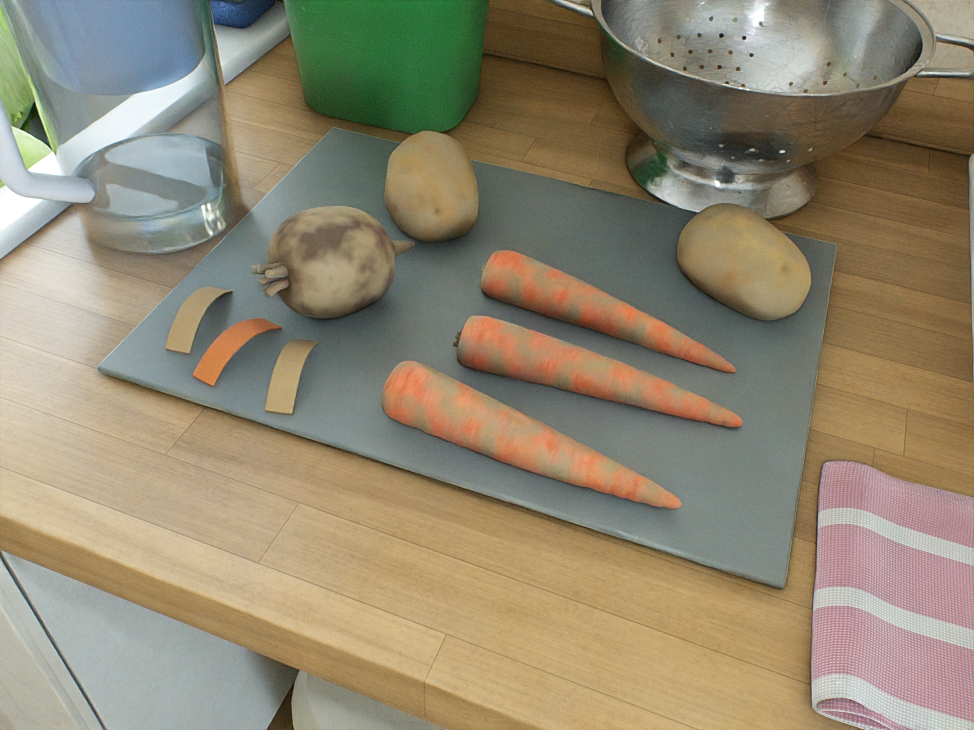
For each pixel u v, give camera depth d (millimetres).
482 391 528
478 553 456
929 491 486
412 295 587
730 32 742
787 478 490
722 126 584
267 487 481
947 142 748
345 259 524
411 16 663
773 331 575
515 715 398
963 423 534
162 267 608
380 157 703
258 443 502
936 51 719
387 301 581
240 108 761
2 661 707
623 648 422
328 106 746
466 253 620
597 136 752
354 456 498
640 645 424
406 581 443
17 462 486
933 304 612
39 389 525
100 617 740
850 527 461
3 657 698
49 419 509
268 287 527
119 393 525
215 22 842
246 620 434
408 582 443
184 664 903
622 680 411
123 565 445
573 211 661
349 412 512
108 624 754
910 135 755
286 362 519
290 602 433
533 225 647
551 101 791
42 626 680
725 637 429
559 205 666
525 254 622
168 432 505
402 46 683
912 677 409
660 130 620
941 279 632
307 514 469
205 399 515
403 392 484
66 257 611
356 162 696
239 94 778
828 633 420
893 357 573
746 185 669
